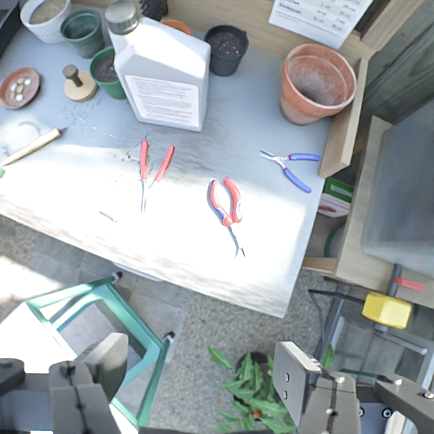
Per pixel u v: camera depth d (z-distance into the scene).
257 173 0.530
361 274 0.577
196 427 1.237
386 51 0.512
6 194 0.484
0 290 1.230
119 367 0.100
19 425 0.056
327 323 1.326
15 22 0.498
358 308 1.379
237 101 0.545
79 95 0.502
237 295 0.501
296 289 1.362
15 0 0.469
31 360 0.514
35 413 0.059
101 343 0.095
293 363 0.094
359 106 0.458
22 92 0.506
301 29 0.441
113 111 0.521
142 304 1.291
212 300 1.322
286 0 0.390
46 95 0.514
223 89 0.546
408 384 0.067
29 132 0.502
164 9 0.499
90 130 0.513
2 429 0.054
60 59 0.526
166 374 1.260
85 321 0.959
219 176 0.523
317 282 1.375
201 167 0.523
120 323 1.043
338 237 1.082
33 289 1.248
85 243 0.488
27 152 0.484
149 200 0.502
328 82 0.492
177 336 1.287
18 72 0.503
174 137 0.525
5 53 0.517
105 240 0.492
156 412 1.230
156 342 1.085
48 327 0.546
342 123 0.485
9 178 0.488
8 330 0.517
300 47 0.430
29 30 0.529
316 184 0.538
